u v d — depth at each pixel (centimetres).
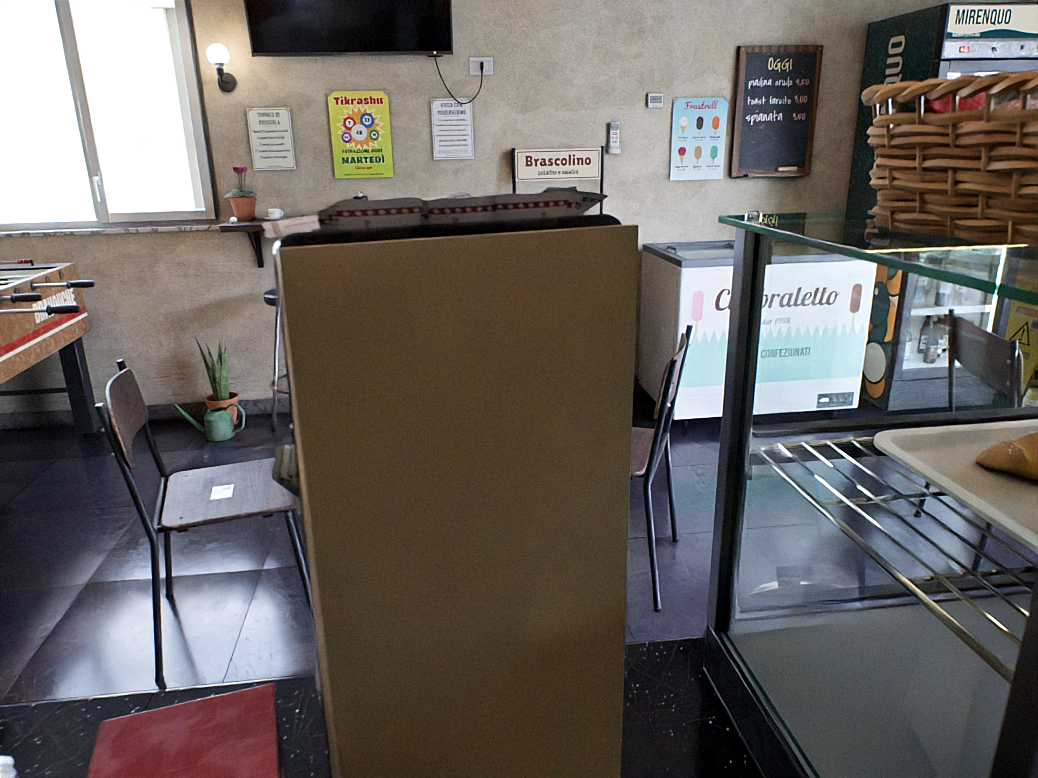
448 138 389.2
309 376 38.2
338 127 381.1
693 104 398.9
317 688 74.1
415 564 43.6
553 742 51.7
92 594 255.5
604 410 45.2
